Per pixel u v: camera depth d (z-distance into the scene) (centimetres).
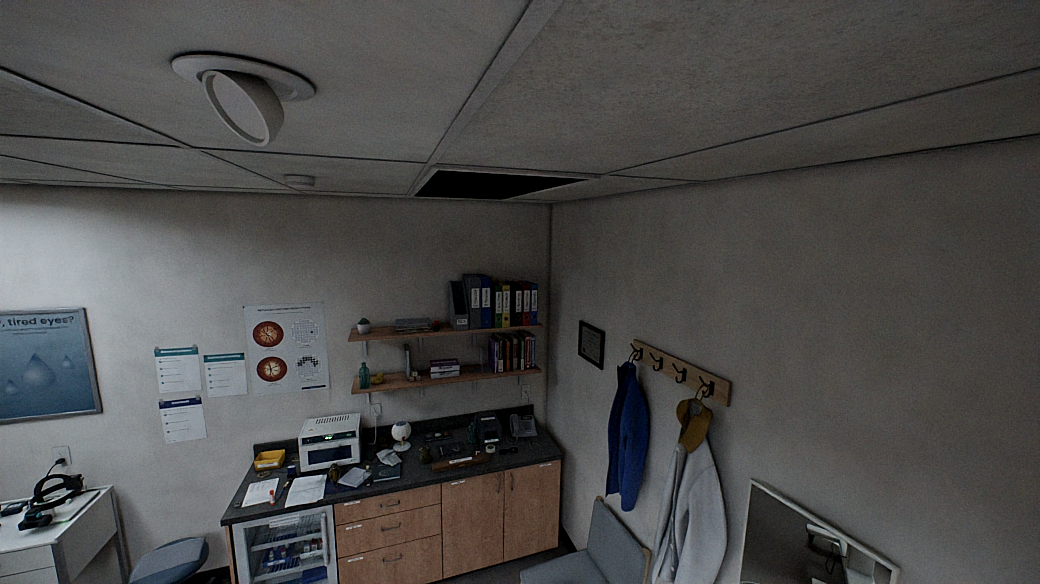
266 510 209.6
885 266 99.4
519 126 74.4
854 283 106.2
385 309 269.0
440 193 209.7
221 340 239.8
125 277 219.7
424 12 35.4
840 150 92.0
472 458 254.1
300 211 242.9
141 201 216.8
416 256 270.2
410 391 283.8
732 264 143.5
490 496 255.4
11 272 203.9
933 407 91.7
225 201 229.4
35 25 38.6
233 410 248.0
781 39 39.4
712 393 152.2
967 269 85.4
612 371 224.3
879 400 101.8
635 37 39.5
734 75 48.7
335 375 265.0
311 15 36.1
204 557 222.7
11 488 217.8
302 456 237.5
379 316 268.4
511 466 254.2
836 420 111.8
